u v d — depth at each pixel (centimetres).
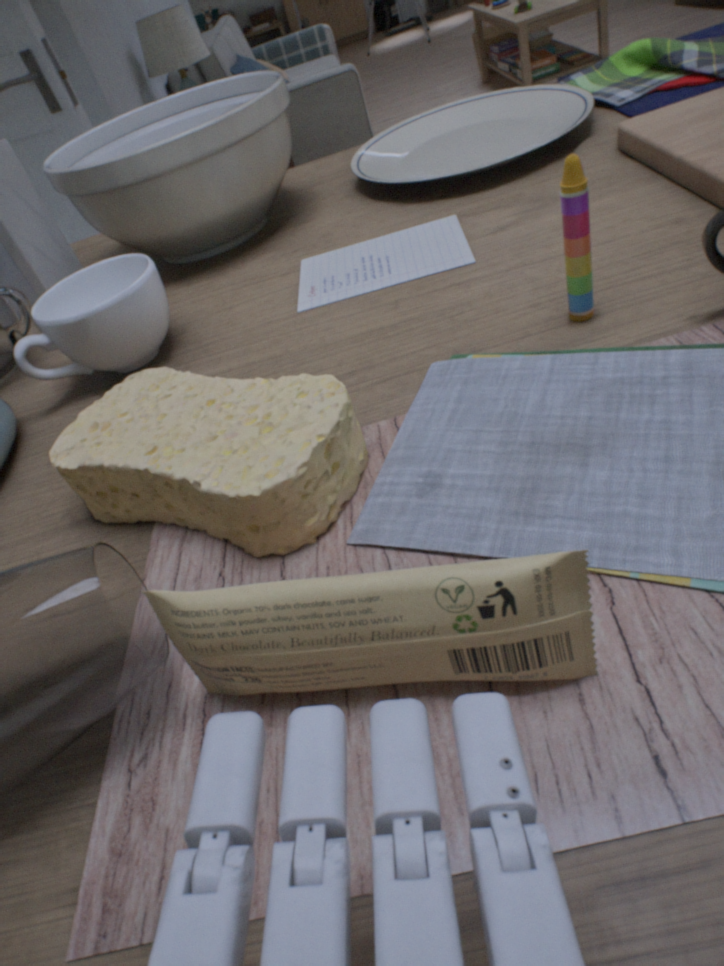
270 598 22.4
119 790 25.2
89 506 38.1
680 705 21.7
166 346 54.6
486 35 474.6
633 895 18.4
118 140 74.2
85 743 27.4
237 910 11.8
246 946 20.1
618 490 28.9
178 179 57.7
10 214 63.6
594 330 39.2
